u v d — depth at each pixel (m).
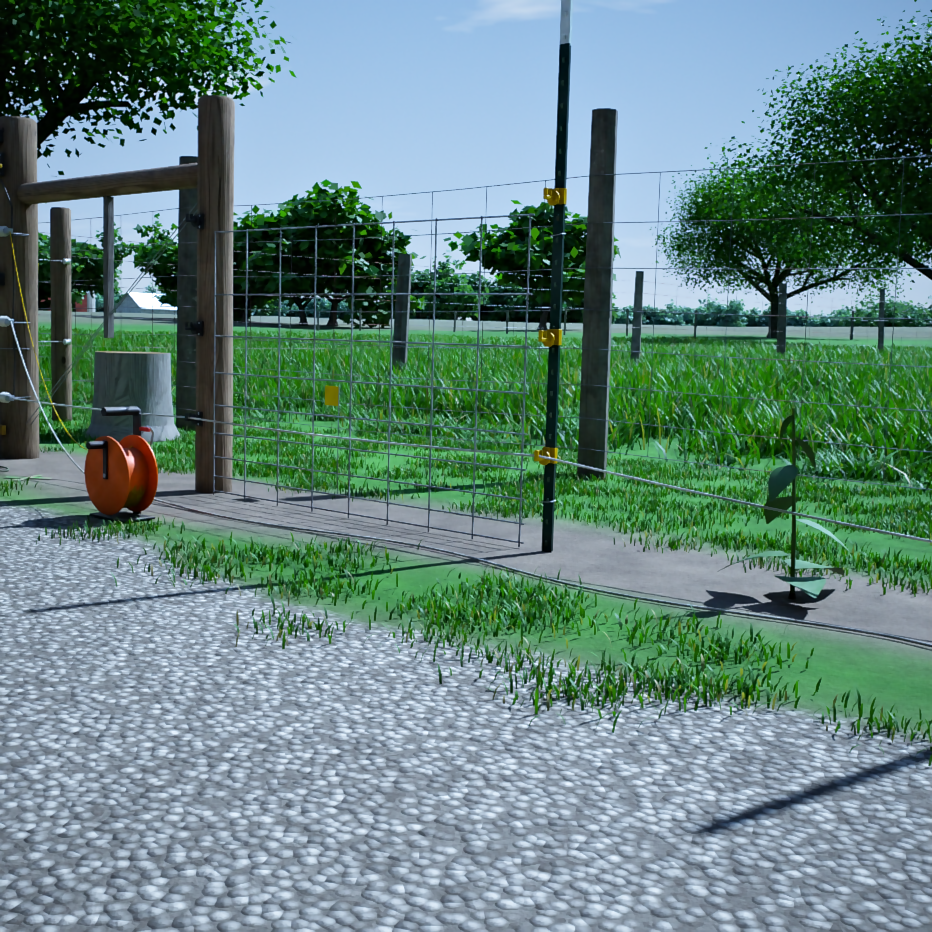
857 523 3.585
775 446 5.837
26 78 17.514
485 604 2.415
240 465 4.689
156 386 5.745
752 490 4.322
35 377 4.844
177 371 6.366
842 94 35.742
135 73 16.092
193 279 6.295
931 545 3.340
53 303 6.696
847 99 34.730
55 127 17.738
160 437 5.738
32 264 4.782
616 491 4.298
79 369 11.881
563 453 5.486
